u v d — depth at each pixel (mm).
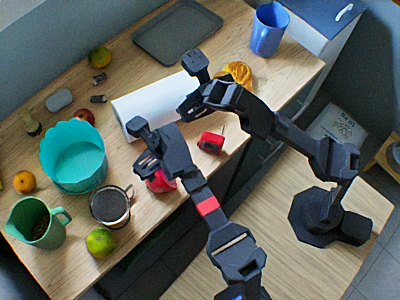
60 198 1017
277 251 1167
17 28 897
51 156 1022
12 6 828
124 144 1102
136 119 916
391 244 1943
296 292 1116
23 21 897
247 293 783
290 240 1185
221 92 754
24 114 982
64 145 1066
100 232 931
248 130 736
